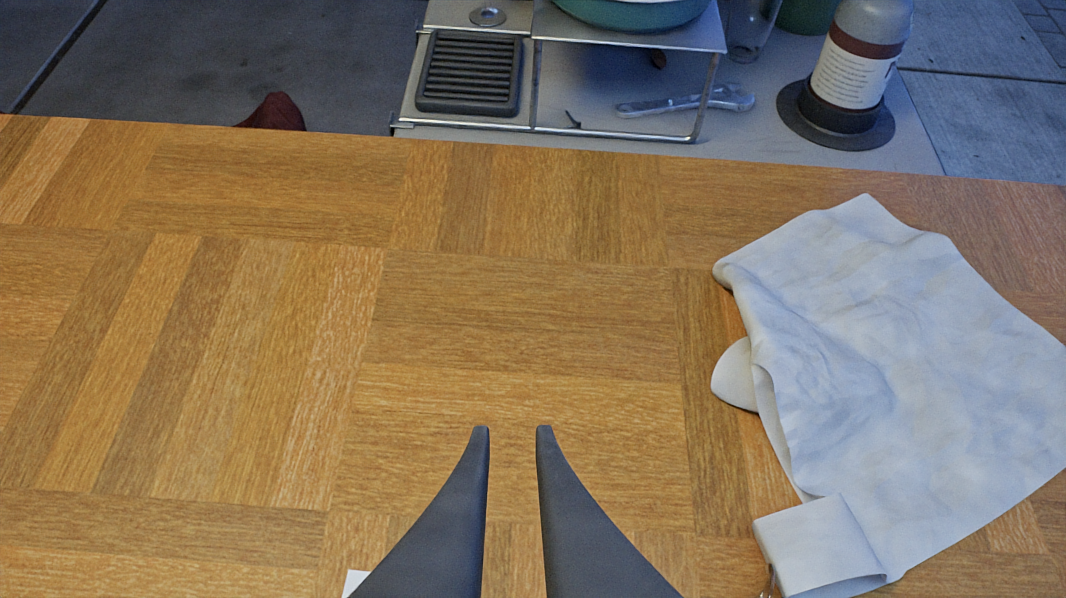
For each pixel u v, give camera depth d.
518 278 0.802
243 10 2.621
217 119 2.233
